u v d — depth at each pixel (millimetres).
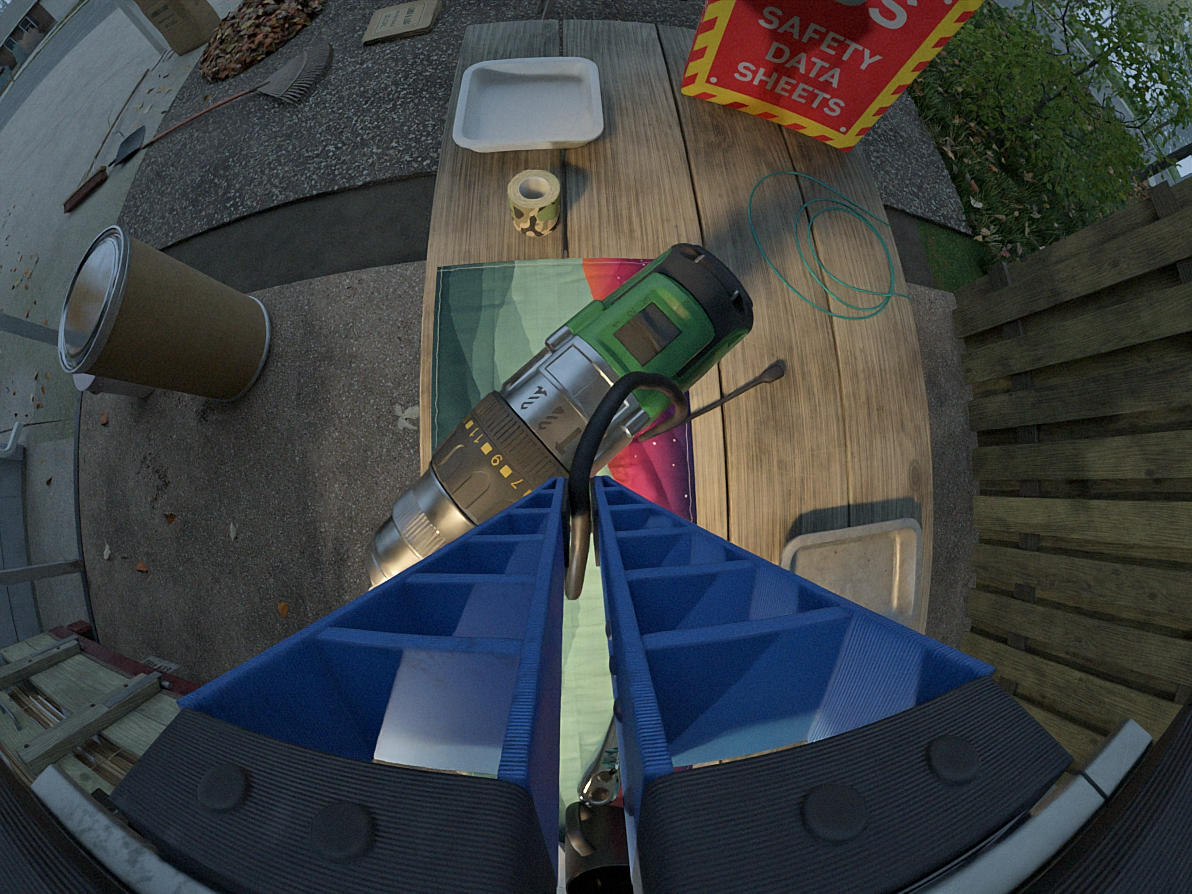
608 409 107
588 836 302
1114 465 619
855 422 394
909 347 406
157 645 1062
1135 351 523
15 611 744
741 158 406
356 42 1290
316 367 1194
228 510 1140
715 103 411
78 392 1073
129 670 608
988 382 1219
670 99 406
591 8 1375
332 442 1184
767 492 382
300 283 1204
